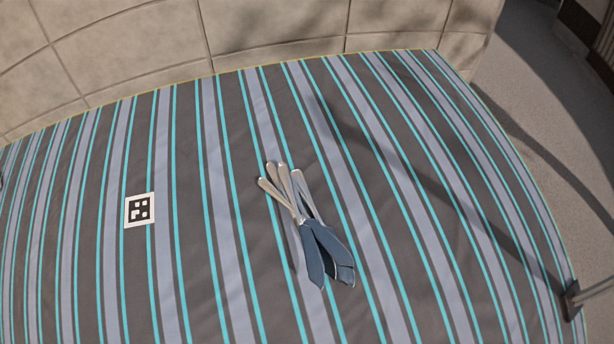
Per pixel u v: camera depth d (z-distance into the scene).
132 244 0.349
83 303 0.297
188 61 0.704
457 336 0.259
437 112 0.465
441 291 0.296
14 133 0.642
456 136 0.432
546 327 0.228
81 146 0.455
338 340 0.277
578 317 0.212
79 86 0.633
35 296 0.292
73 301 0.297
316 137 0.438
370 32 0.764
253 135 0.446
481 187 0.374
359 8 0.680
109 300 0.303
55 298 0.296
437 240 0.334
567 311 0.222
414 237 0.340
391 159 0.410
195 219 0.369
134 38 0.588
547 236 0.310
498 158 0.403
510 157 0.403
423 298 0.294
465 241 0.329
